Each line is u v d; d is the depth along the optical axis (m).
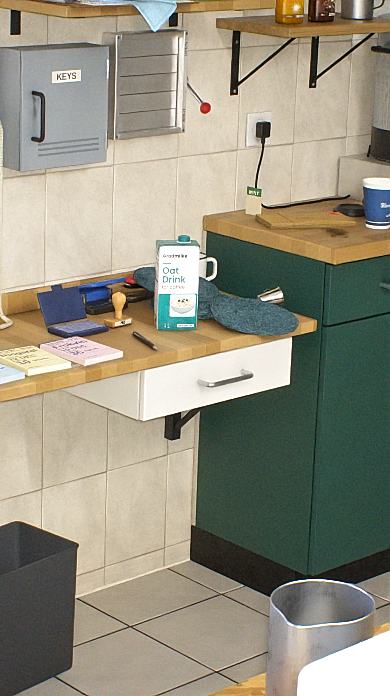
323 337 3.987
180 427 4.274
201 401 3.735
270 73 4.277
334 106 4.465
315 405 4.040
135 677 3.830
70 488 4.136
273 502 4.202
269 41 4.249
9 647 3.674
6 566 3.899
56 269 3.949
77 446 4.120
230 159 4.251
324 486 4.095
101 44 3.888
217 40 4.129
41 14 3.754
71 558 3.767
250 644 4.011
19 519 4.047
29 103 3.681
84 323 3.774
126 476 4.255
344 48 4.440
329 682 1.791
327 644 2.027
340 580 4.319
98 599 4.221
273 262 4.066
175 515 4.408
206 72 4.128
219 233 4.189
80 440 4.122
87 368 3.489
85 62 3.760
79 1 3.529
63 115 3.751
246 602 4.236
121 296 3.783
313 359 4.020
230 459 4.294
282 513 4.185
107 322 3.790
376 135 4.448
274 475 4.184
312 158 4.453
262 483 4.220
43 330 3.752
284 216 4.178
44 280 3.935
